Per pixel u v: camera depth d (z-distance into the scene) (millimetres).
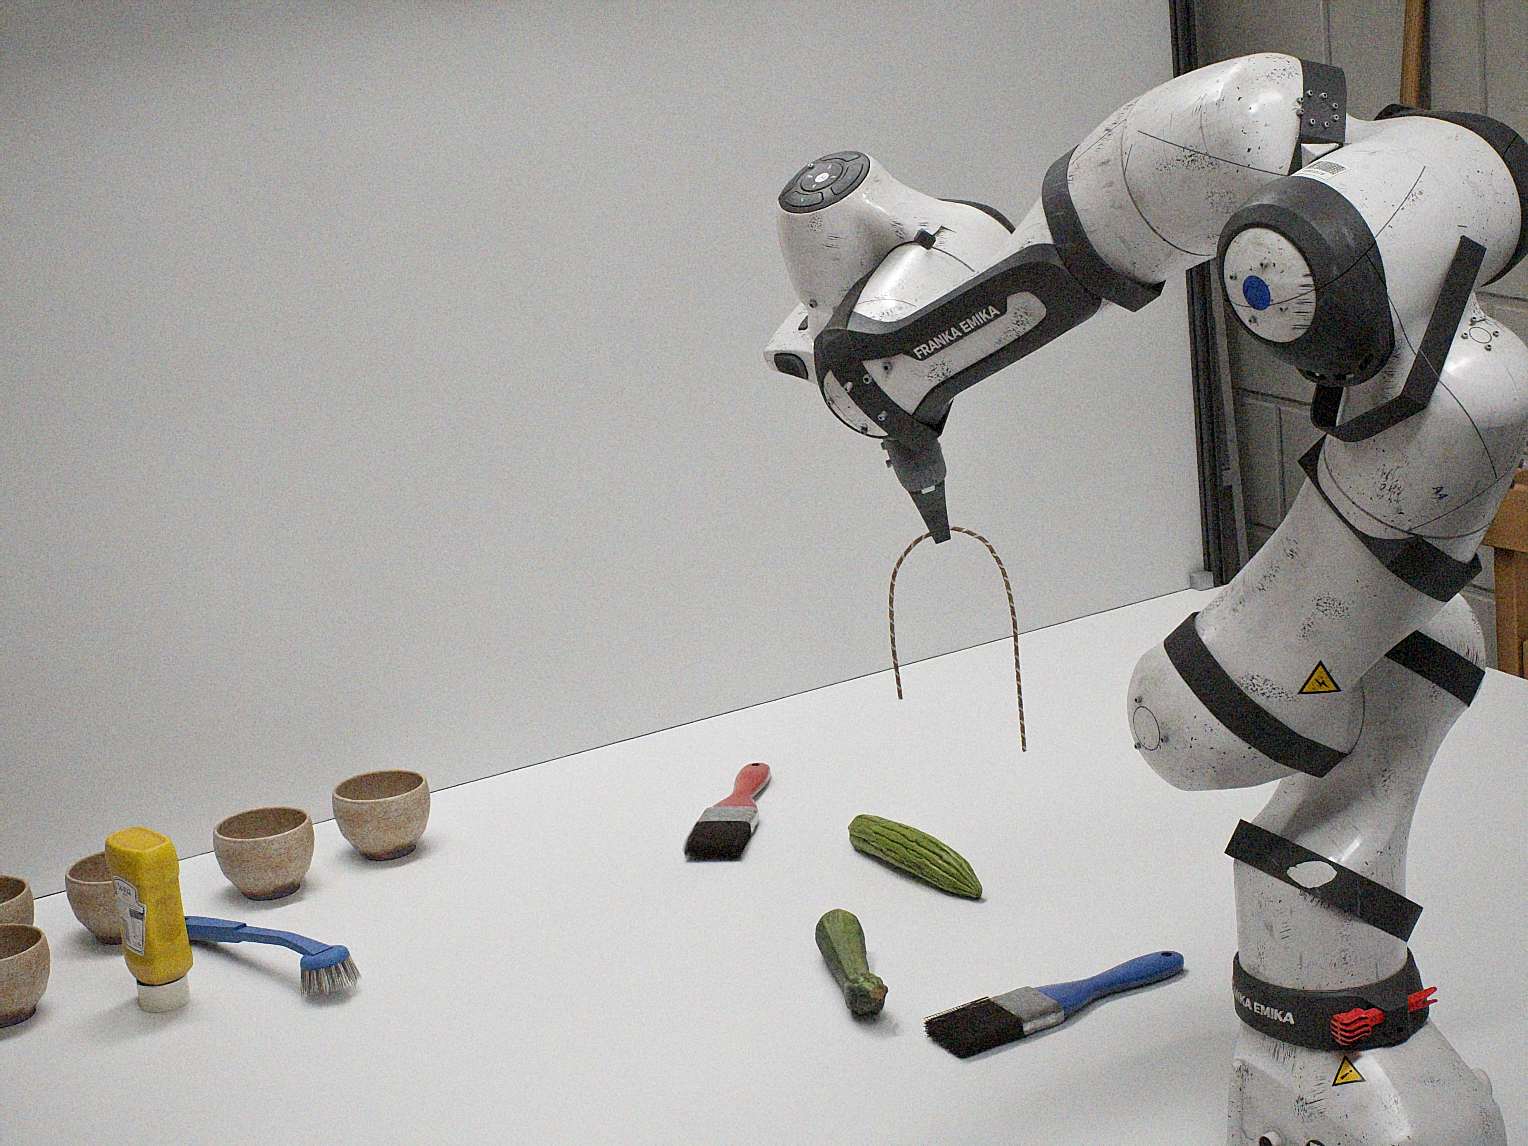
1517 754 2660
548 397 2837
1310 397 4112
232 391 2683
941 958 2350
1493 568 3849
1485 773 2623
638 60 2815
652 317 2875
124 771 2703
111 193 2594
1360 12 3843
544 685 2895
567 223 2812
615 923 2489
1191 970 2279
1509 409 1663
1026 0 3011
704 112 2859
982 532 3111
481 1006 2350
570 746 2922
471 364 2792
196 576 2700
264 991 2424
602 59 2797
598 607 2907
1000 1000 2220
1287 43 3989
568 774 2868
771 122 2897
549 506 2860
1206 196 1735
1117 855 2523
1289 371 4141
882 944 2389
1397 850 1886
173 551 2685
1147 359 3172
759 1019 2272
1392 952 1899
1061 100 3055
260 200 2661
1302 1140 1900
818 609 3031
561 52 2775
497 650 2863
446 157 2740
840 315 1960
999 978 2301
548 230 2804
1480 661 1894
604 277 2841
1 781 2649
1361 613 1763
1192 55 3100
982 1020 2191
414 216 2735
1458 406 1658
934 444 2139
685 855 2611
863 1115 2097
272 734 2766
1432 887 2388
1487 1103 1882
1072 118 3066
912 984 2307
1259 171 1707
